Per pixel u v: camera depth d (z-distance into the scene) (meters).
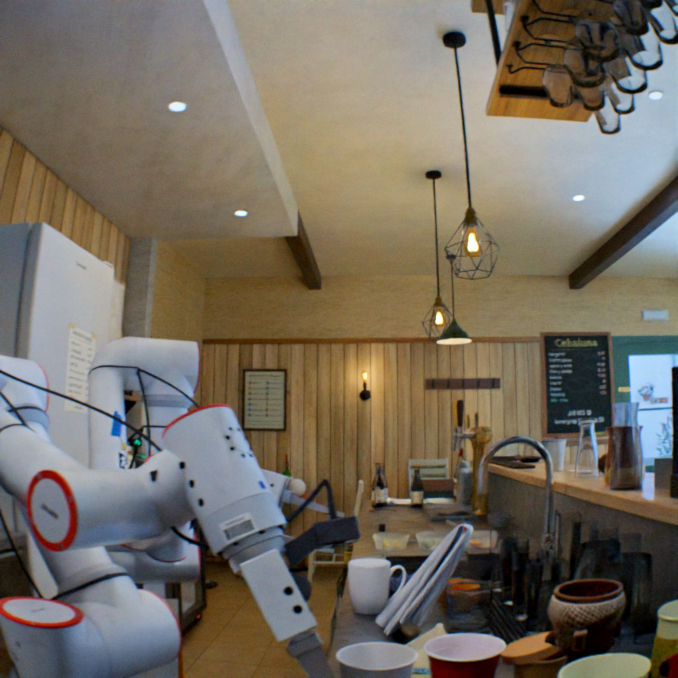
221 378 5.550
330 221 4.209
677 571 0.858
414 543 1.877
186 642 2.978
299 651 0.453
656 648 0.505
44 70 1.845
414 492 2.883
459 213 4.021
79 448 1.953
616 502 1.164
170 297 4.702
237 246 4.757
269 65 2.310
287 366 5.535
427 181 3.506
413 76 2.395
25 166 2.465
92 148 2.548
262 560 0.483
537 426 5.314
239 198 3.255
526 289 5.536
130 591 0.670
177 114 2.313
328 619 3.595
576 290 5.508
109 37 1.723
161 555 0.973
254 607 3.825
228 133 2.505
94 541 0.496
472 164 3.252
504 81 1.584
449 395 5.410
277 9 1.935
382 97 2.576
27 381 0.787
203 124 2.413
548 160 3.142
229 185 3.073
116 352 1.173
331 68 2.343
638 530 1.066
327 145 3.057
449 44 2.109
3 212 2.312
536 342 5.446
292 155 3.171
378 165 3.299
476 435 2.507
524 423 5.327
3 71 1.772
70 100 2.100
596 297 5.485
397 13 1.962
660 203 3.427
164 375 1.209
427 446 5.343
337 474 5.343
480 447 2.579
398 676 0.547
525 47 1.358
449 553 0.927
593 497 1.312
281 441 5.420
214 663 2.688
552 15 1.205
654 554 0.972
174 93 2.147
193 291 5.329
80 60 1.831
